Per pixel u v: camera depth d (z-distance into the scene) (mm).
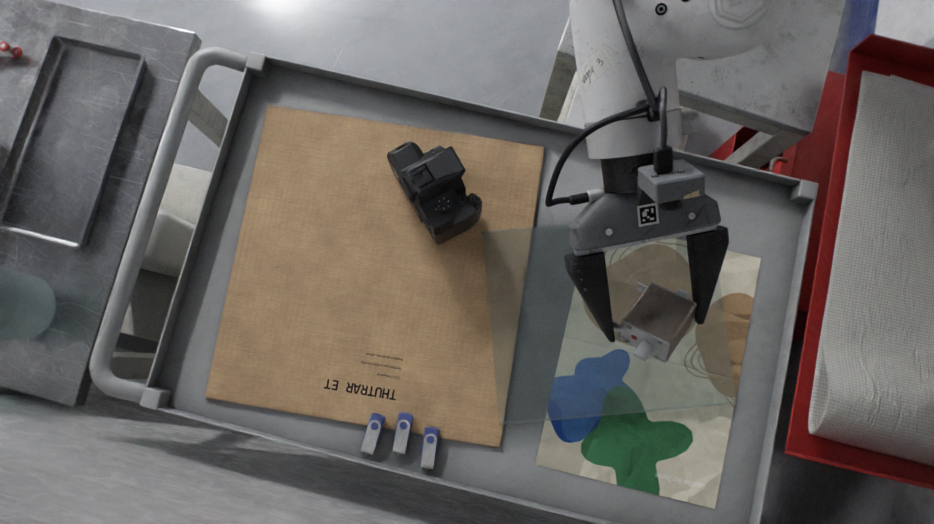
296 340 844
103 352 818
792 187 872
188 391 840
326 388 835
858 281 801
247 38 1857
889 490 1134
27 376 923
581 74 494
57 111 982
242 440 1042
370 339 844
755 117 906
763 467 808
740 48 448
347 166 879
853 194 820
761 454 822
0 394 919
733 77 906
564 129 879
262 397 834
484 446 827
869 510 1174
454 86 1830
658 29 452
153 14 1871
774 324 848
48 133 977
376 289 854
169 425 1012
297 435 830
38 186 965
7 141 977
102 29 1003
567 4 1866
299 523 682
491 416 828
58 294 941
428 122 892
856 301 797
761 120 908
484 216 867
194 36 1002
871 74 848
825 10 920
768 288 855
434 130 886
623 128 479
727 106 903
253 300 853
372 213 869
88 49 995
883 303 795
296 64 882
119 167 969
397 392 833
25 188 964
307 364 840
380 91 900
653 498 816
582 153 884
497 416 828
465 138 884
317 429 831
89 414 941
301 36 1856
